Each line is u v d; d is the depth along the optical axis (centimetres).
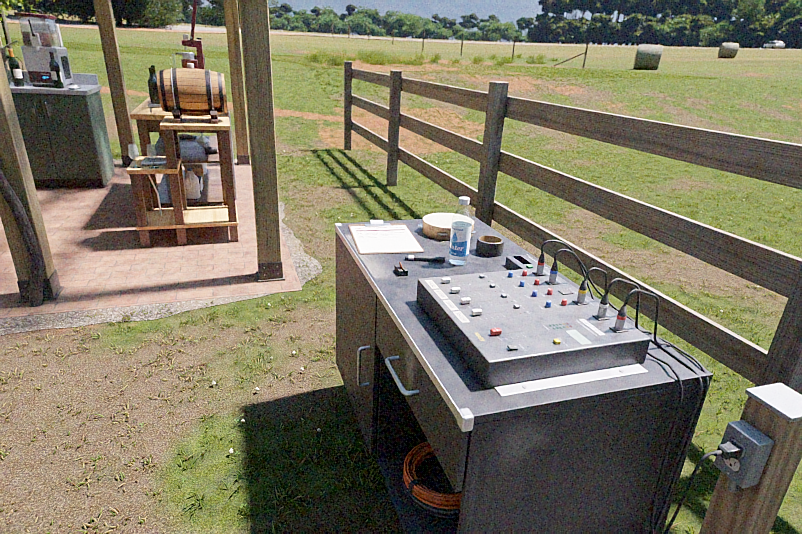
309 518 165.4
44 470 179.9
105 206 456.5
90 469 180.8
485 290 133.6
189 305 293.7
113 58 557.4
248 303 299.8
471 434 98.8
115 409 209.9
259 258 321.2
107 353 246.4
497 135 350.7
